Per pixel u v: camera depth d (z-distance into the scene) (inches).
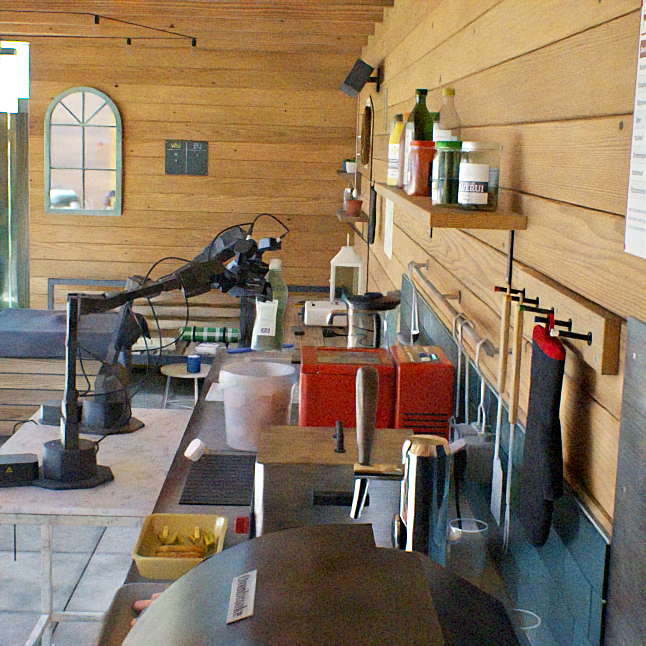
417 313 137.93
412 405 99.36
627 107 55.27
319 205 321.11
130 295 108.68
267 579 48.00
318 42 284.07
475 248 101.54
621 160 56.04
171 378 322.17
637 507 51.04
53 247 321.64
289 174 319.63
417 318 137.97
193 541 85.61
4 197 321.25
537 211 75.51
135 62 314.18
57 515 101.51
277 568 48.97
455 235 114.78
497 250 91.19
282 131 317.76
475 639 46.63
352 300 118.28
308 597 45.26
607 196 58.41
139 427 129.44
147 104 315.98
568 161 67.15
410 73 168.27
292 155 318.83
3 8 228.64
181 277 110.02
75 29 282.57
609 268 57.64
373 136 251.12
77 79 314.61
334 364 99.05
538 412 61.85
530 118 78.72
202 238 321.98
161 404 290.47
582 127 64.03
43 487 106.75
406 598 47.94
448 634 45.24
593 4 62.38
